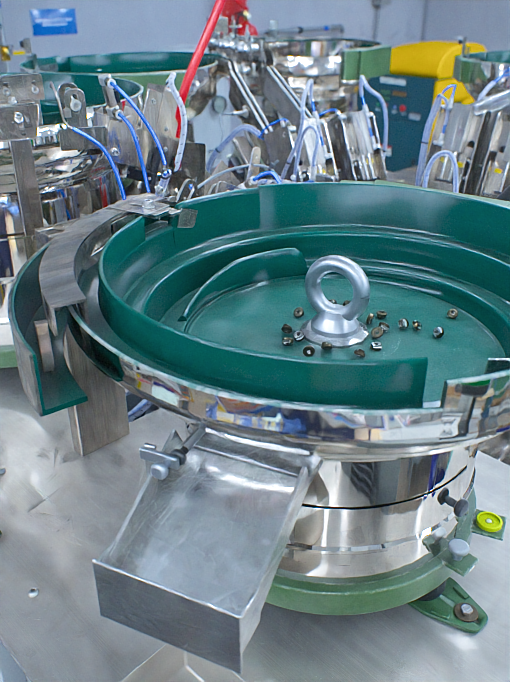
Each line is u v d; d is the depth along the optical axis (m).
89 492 1.049
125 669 0.782
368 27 5.116
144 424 1.208
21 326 0.756
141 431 1.190
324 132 1.717
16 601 0.866
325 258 0.806
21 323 0.758
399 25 5.359
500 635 0.823
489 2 5.129
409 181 2.640
